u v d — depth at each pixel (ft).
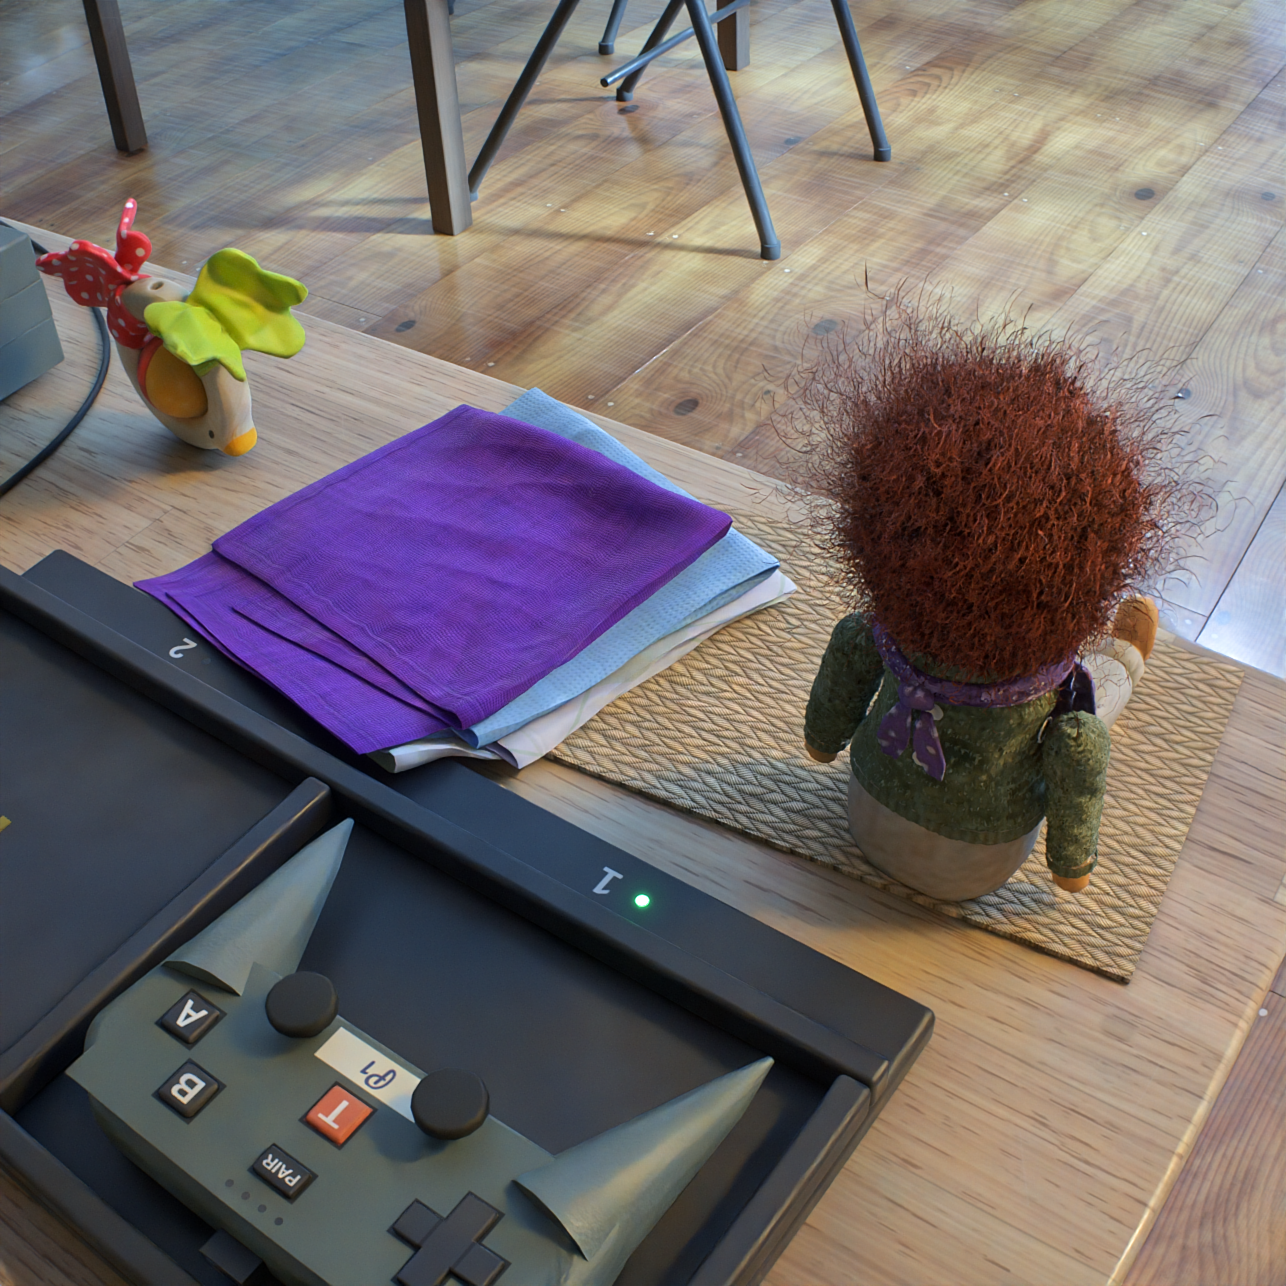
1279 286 5.695
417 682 1.452
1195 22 8.144
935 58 7.621
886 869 1.299
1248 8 8.400
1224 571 4.402
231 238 6.413
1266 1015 3.254
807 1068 1.120
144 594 1.611
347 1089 1.048
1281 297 5.628
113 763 1.418
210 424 1.799
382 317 5.779
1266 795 1.356
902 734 1.155
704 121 7.047
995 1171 1.101
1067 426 0.928
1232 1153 3.007
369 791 1.321
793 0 8.416
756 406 5.160
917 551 1.009
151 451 1.882
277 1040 1.081
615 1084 1.136
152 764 1.415
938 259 5.901
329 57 8.109
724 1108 1.047
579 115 7.182
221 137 7.326
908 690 1.116
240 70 8.084
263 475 1.824
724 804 1.382
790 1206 1.014
